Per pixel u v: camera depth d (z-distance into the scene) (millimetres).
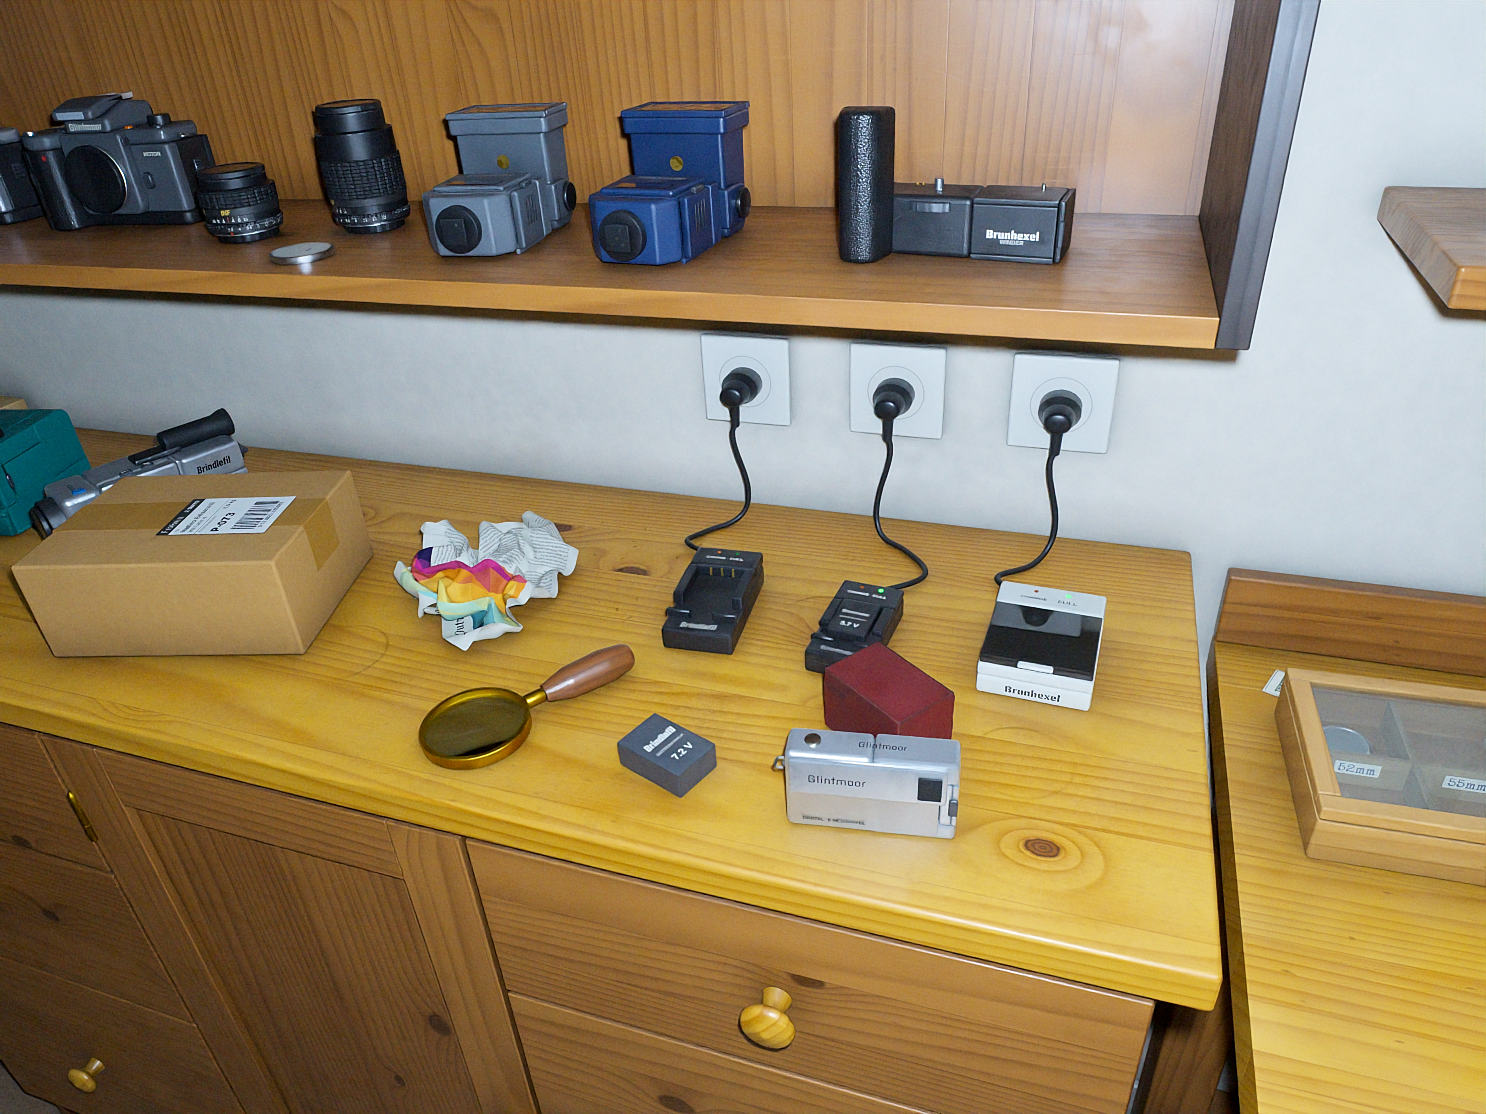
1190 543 882
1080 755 672
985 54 731
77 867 910
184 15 924
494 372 1030
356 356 1078
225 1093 1077
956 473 921
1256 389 799
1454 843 647
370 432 1126
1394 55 663
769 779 669
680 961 677
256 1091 1045
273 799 741
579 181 882
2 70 1022
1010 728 699
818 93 782
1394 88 672
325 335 1077
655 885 646
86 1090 1143
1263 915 649
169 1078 1110
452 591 836
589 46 820
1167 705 710
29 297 1194
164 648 822
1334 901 655
